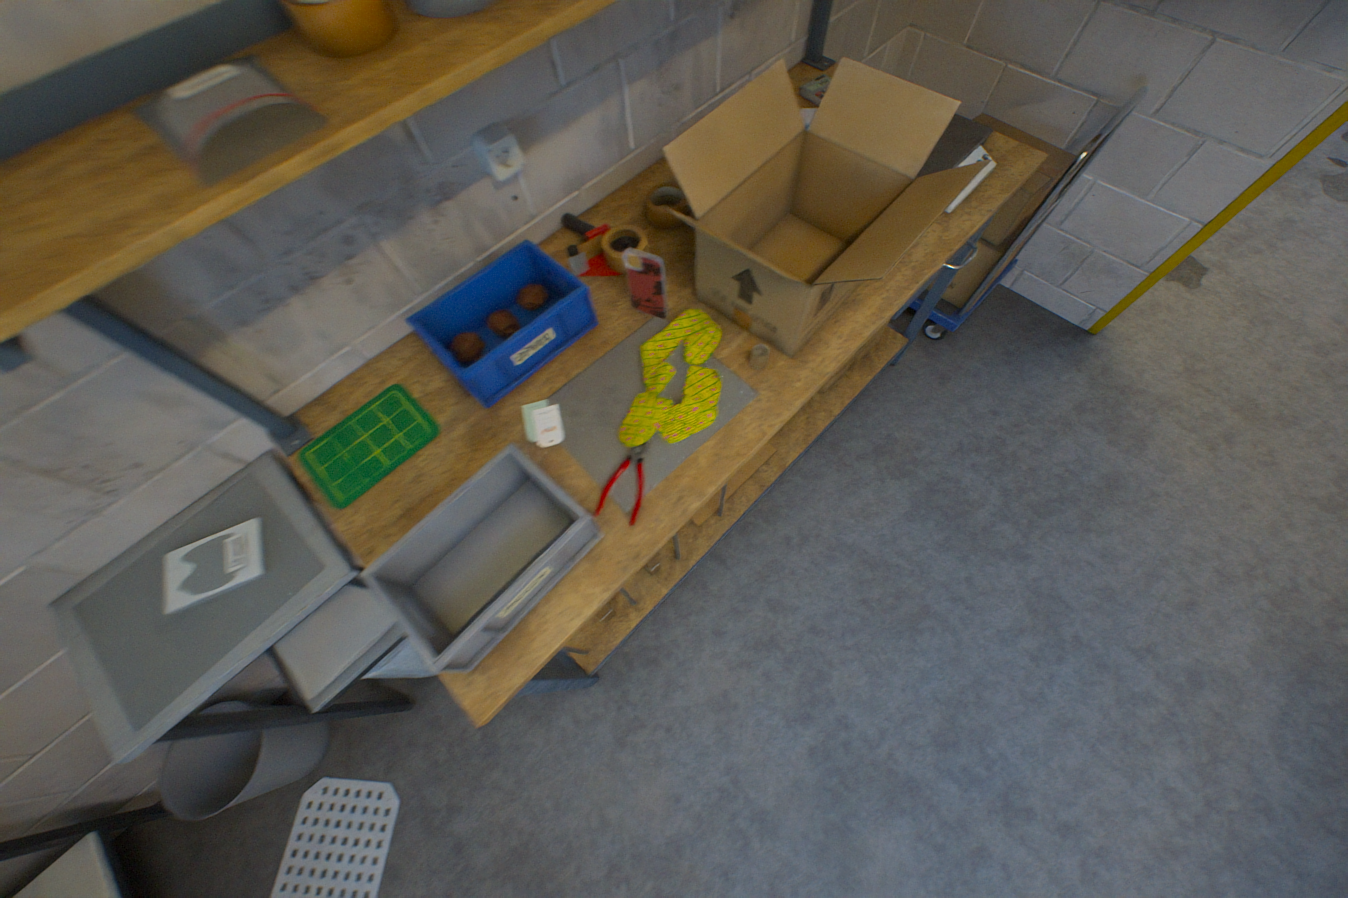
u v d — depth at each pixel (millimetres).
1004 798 1392
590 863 1374
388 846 1413
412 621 703
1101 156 1644
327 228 840
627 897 1339
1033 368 1993
